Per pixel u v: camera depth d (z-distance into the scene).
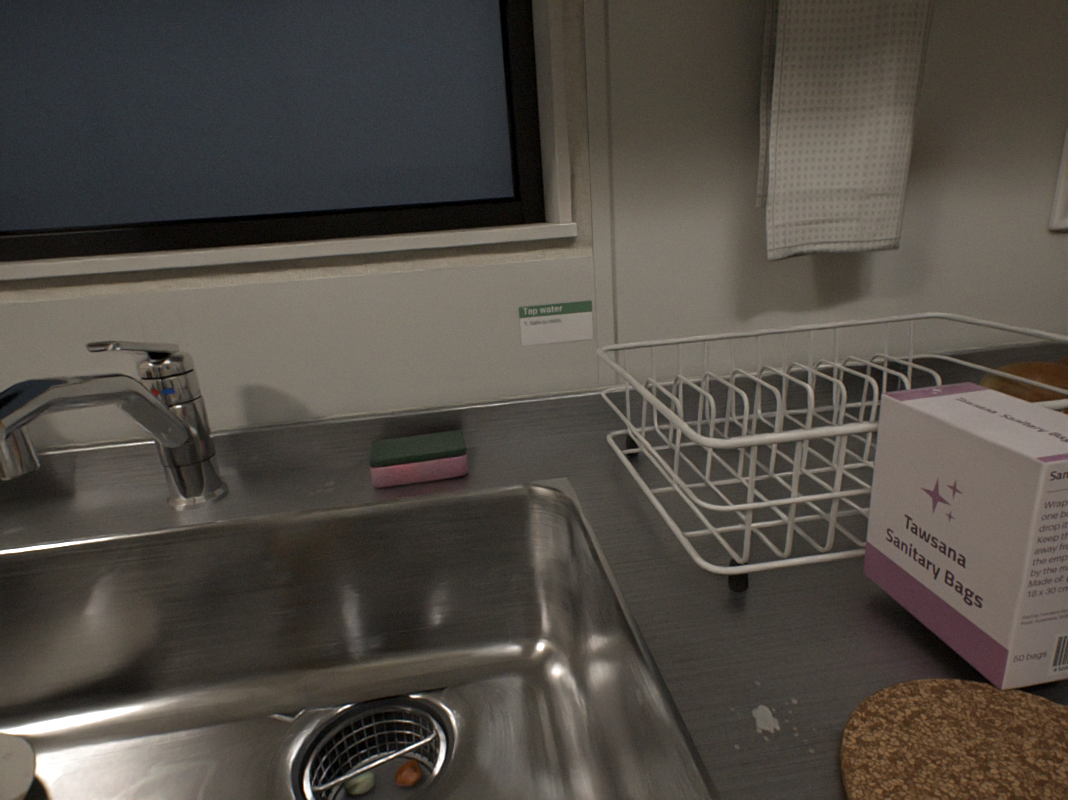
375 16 0.738
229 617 0.629
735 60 0.680
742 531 0.522
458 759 0.560
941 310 0.799
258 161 0.764
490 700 0.620
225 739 0.599
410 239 0.680
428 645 0.665
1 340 0.660
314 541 0.621
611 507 0.578
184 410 0.618
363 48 0.745
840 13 0.630
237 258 0.662
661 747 0.359
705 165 0.707
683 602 0.437
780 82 0.636
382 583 0.642
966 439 0.334
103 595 0.606
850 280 0.771
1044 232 0.788
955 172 0.750
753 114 0.699
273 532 0.614
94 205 0.754
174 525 0.608
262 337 0.695
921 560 0.378
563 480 0.642
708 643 0.396
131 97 0.728
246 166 0.764
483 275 0.708
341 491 0.655
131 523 0.619
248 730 0.607
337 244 0.671
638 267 0.730
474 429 0.745
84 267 0.645
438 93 0.770
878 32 0.635
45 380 0.432
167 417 0.586
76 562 0.595
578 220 0.710
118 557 0.599
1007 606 0.322
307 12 0.728
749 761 0.313
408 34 0.748
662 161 0.700
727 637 0.400
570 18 0.651
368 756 0.641
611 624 0.463
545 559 0.650
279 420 0.723
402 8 0.739
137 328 0.675
